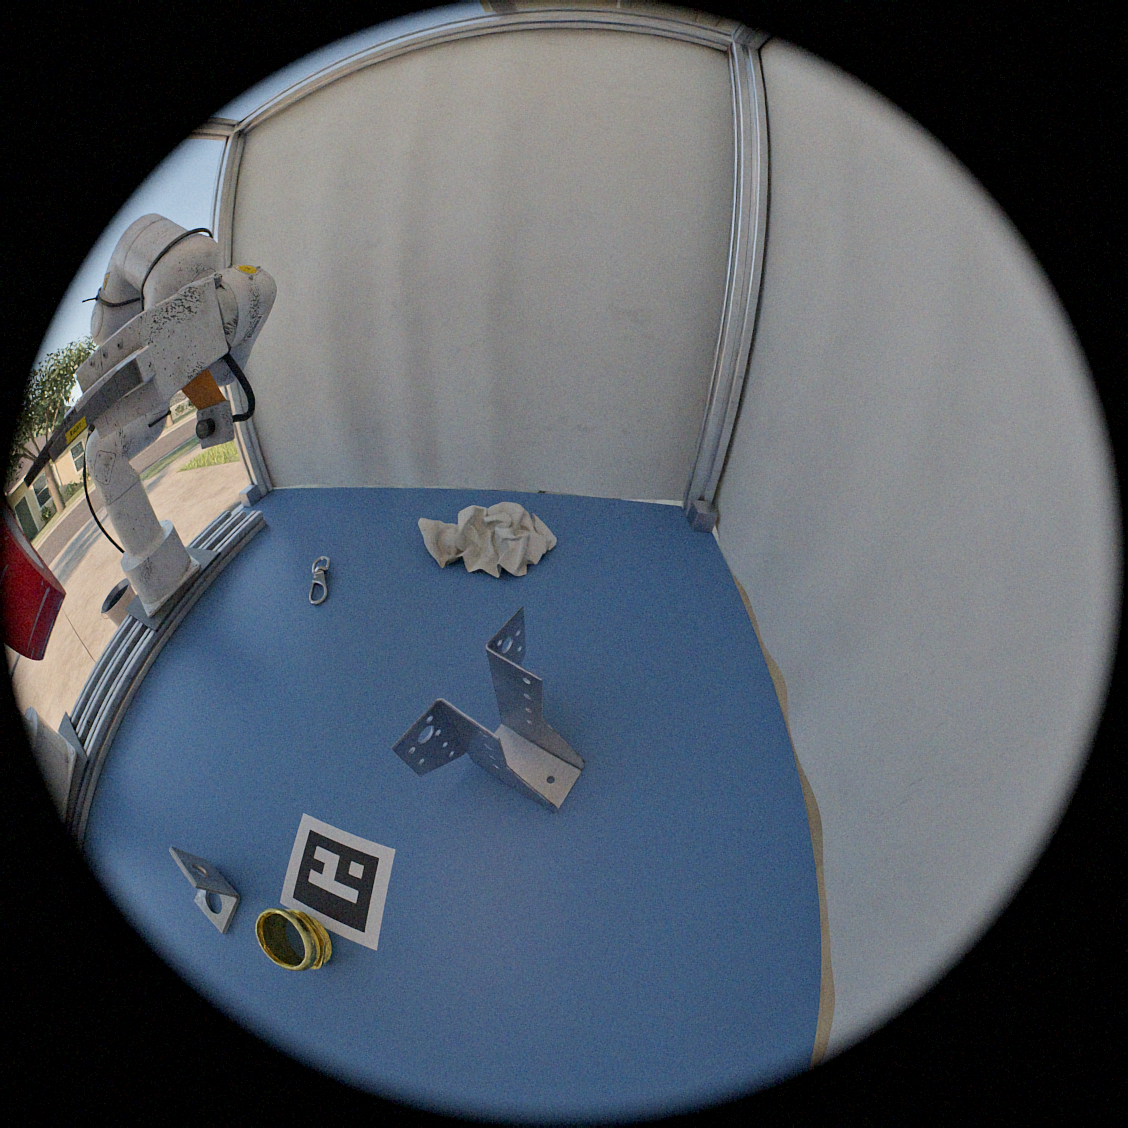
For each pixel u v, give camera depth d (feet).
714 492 1.712
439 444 1.825
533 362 1.517
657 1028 0.226
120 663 0.600
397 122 0.562
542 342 1.449
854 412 0.671
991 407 0.225
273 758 0.682
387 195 0.889
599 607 1.281
